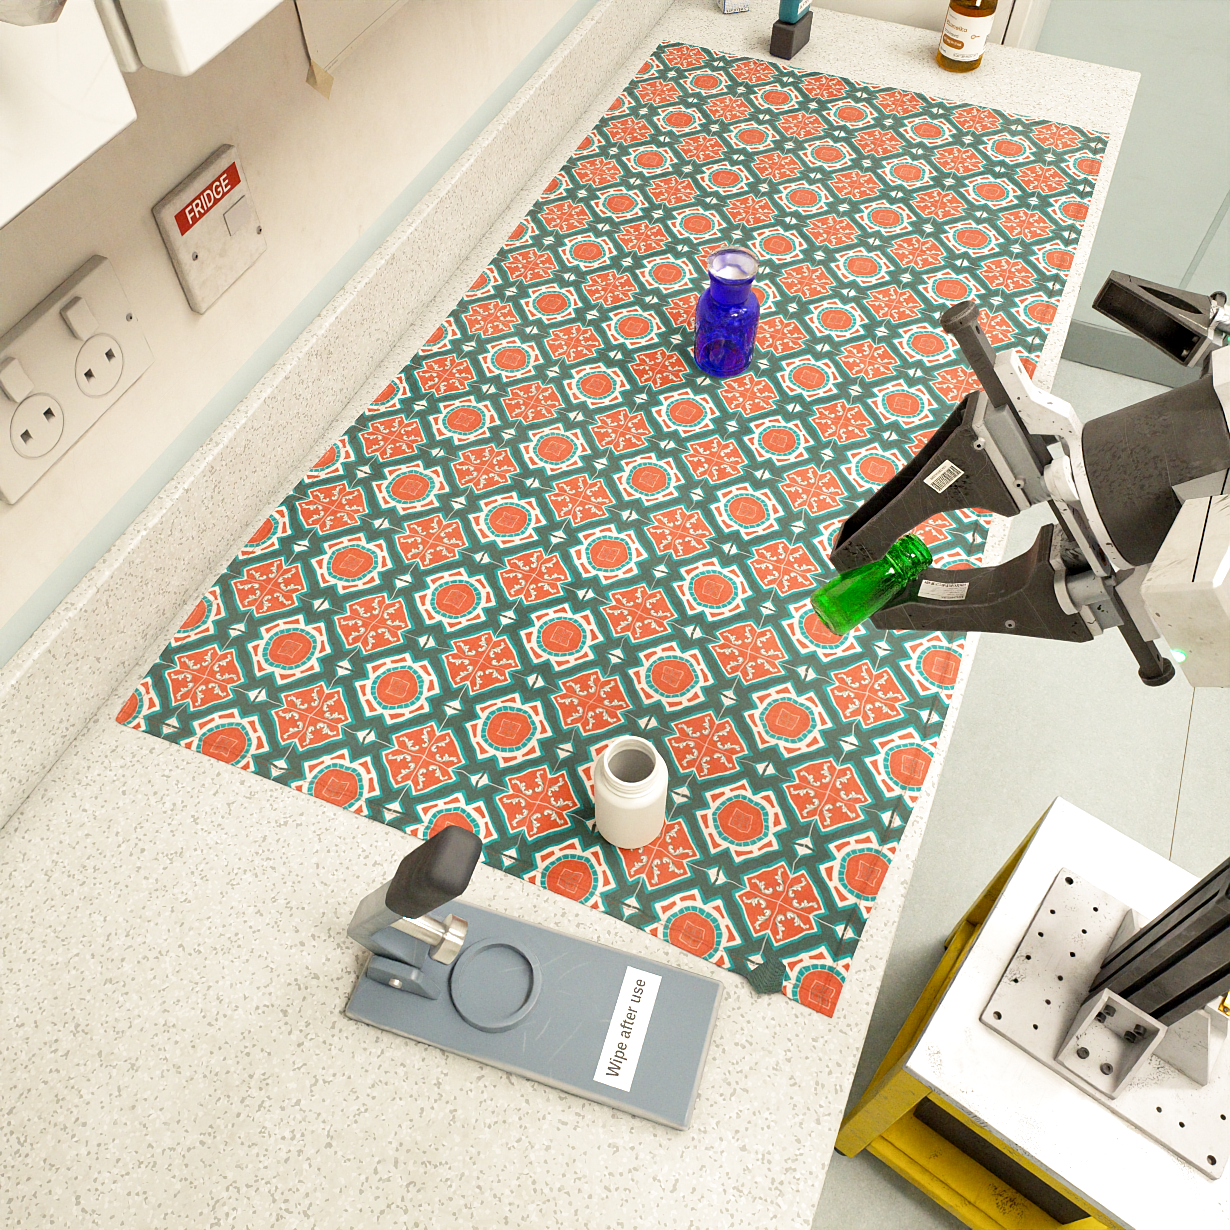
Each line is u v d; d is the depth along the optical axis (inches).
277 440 35.05
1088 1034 41.49
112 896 28.02
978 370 14.76
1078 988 42.72
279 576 33.94
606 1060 25.17
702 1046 25.35
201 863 28.54
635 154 47.17
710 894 27.95
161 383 30.69
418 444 37.20
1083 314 87.78
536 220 44.47
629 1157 24.47
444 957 23.82
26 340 25.23
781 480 36.19
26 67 11.56
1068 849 46.48
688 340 40.21
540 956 26.58
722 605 33.24
